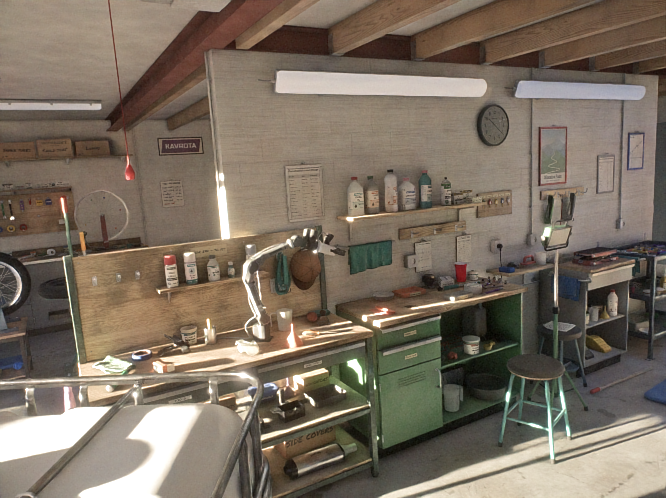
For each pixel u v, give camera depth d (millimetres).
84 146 6292
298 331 2796
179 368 2361
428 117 3428
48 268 5932
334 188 3133
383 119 3253
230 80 2744
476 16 2771
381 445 2967
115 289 2544
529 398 3631
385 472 2901
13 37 2770
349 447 2861
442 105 3475
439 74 3432
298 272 2947
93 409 1330
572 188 4222
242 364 2371
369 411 2785
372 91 3056
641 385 3775
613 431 3178
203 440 1154
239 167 2822
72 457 1112
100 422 1223
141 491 961
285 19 2253
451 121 3530
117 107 5529
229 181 2804
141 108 4726
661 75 4682
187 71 3210
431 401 3096
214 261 2707
